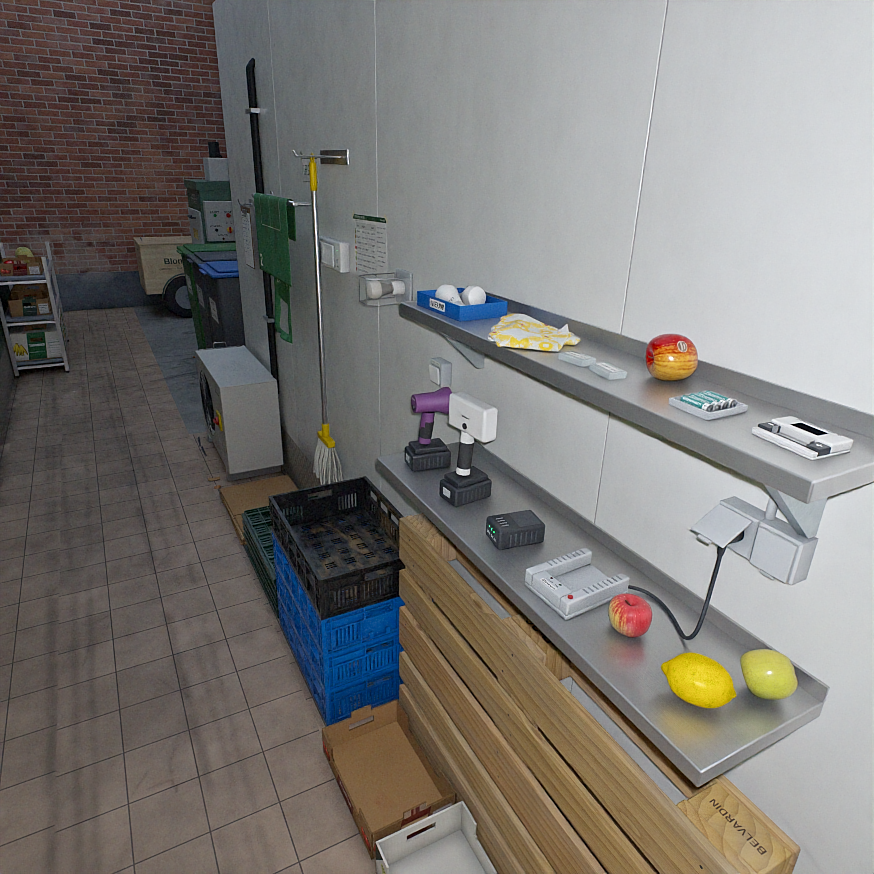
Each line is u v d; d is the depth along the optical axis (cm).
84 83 721.0
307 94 251.8
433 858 176.6
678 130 103.2
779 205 90.5
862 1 77.4
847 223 82.9
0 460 400.6
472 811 178.3
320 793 194.4
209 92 781.0
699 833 102.1
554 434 145.8
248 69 308.7
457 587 162.9
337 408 284.2
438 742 195.2
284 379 361.0
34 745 207.9
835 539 91.3
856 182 81.2
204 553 311.3
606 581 117.3
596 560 130.2
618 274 120.0
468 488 148.7
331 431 297.9
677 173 104.7
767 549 96.3
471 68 151.0
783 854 99.5
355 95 211.7
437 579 173.2
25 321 585.9
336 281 257.9
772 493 86.0
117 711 221.3
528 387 151.8
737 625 108.1
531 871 152.6
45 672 237.3
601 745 119.0
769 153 90.5
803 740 101.4
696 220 103.0
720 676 92.3
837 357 86.8
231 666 242.2
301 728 216.5
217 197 640.2
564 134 126.7
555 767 135.0
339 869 173.7
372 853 175.5
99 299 803.9
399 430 225.7
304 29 242.9
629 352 119.7
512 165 143.2
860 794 94.5
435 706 190.3
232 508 341.8
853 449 80.3
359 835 182.6
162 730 214.4
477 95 150.6
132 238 797.4
